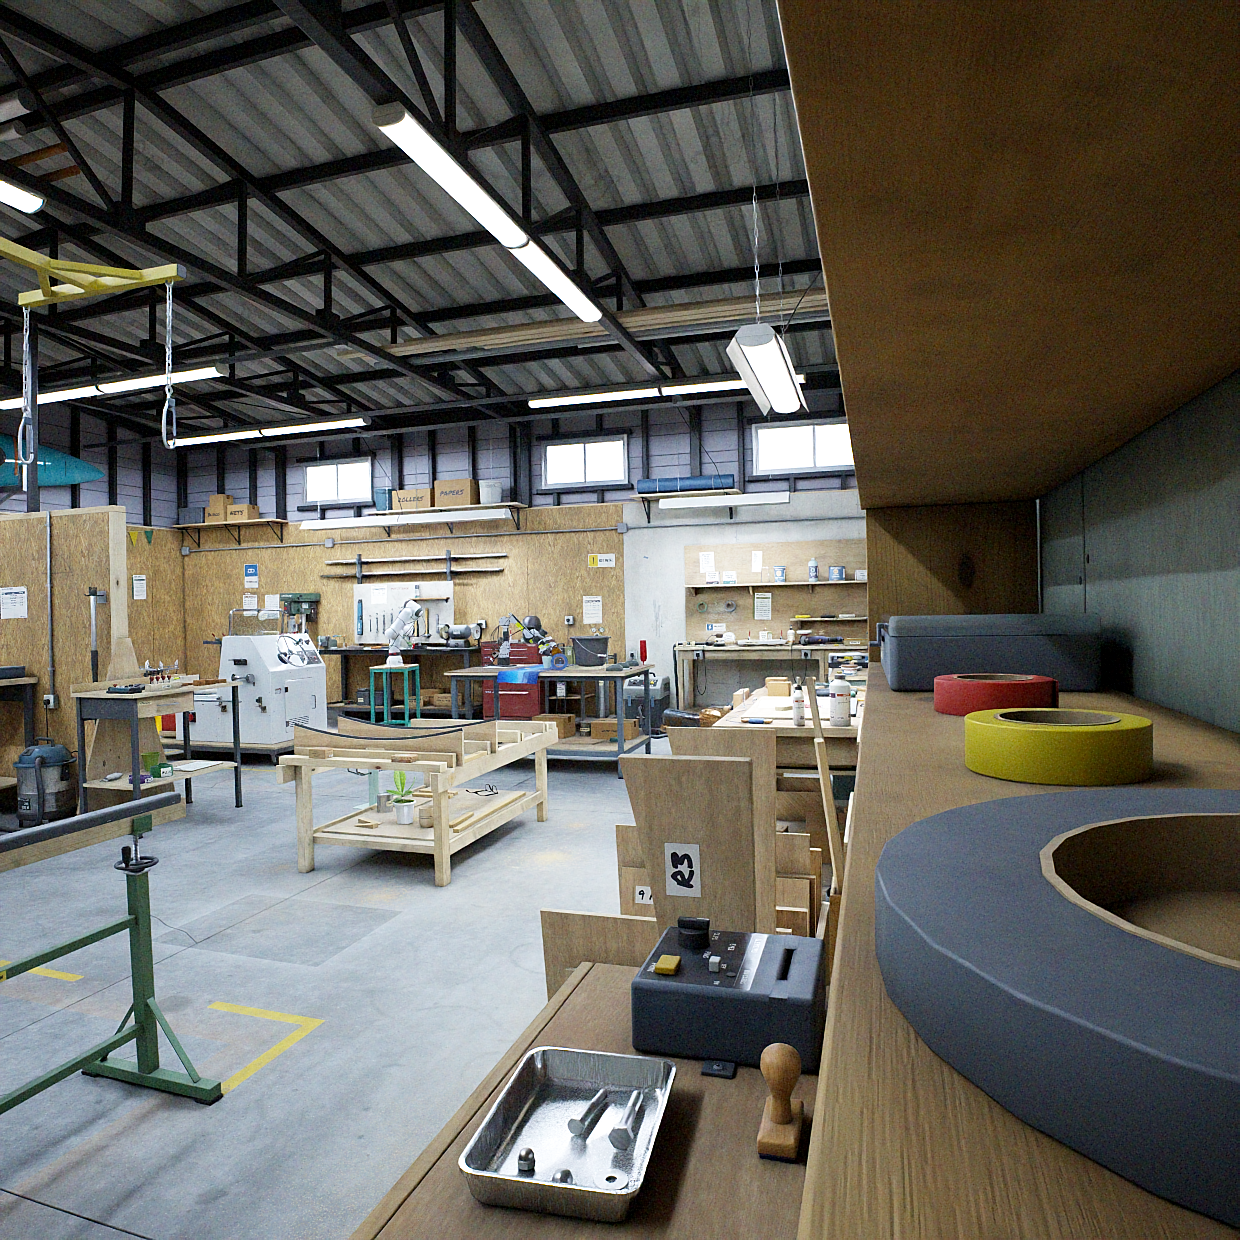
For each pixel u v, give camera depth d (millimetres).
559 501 9399
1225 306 275
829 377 8445
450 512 8997
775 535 8626
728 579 8614
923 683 569
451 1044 2447
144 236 4394
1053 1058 91
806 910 1687
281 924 3426
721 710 6772
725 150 5092
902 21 138
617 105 4659
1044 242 227
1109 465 581
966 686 440
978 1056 101
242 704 7253
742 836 1044
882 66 150
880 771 304
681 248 6350
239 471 10702
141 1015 2184
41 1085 1888
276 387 8923
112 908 3604
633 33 4265
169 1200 1750
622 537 9104
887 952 127
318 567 10242
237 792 5551
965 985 104
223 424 9539
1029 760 275
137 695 4756
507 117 4827
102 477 9786
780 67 4473
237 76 4473
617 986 920
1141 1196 81
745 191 5449
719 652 8259
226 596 10660
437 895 3776
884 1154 90
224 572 10665
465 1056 2378
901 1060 110
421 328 7242
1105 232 220
